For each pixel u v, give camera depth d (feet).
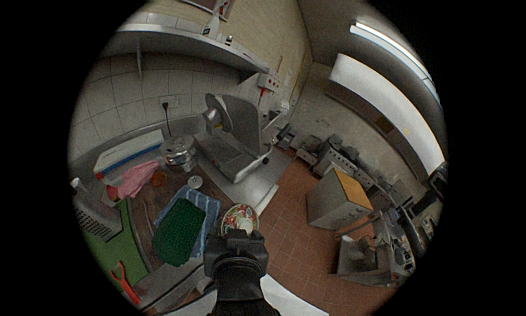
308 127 7.913
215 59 1.159
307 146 7.366
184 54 0.754
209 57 1.040
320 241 3.069
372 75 1.507
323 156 6.063
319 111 6.710
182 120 1.548
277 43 1.873
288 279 1.730
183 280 0.274
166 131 1.350
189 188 0.960
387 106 1.624
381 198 3.461
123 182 0.526
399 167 2.913
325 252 2.596
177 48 0.509
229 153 1.420
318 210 3.572
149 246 0.331
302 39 2.332
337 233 3.424
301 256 2.500
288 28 1.493
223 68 1.538
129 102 0.499
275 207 4.234
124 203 0.395
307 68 4.953
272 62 2.441
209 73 1.397
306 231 3.466
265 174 1.658
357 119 4.898
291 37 1.931
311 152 7.585
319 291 1.137
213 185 1.190
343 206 2.452
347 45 1.468
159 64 0.570
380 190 3.587
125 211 0.355
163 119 1.206
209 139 1.561
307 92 6.553
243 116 0.952
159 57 0.489
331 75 2.897
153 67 0.524
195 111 1.732
